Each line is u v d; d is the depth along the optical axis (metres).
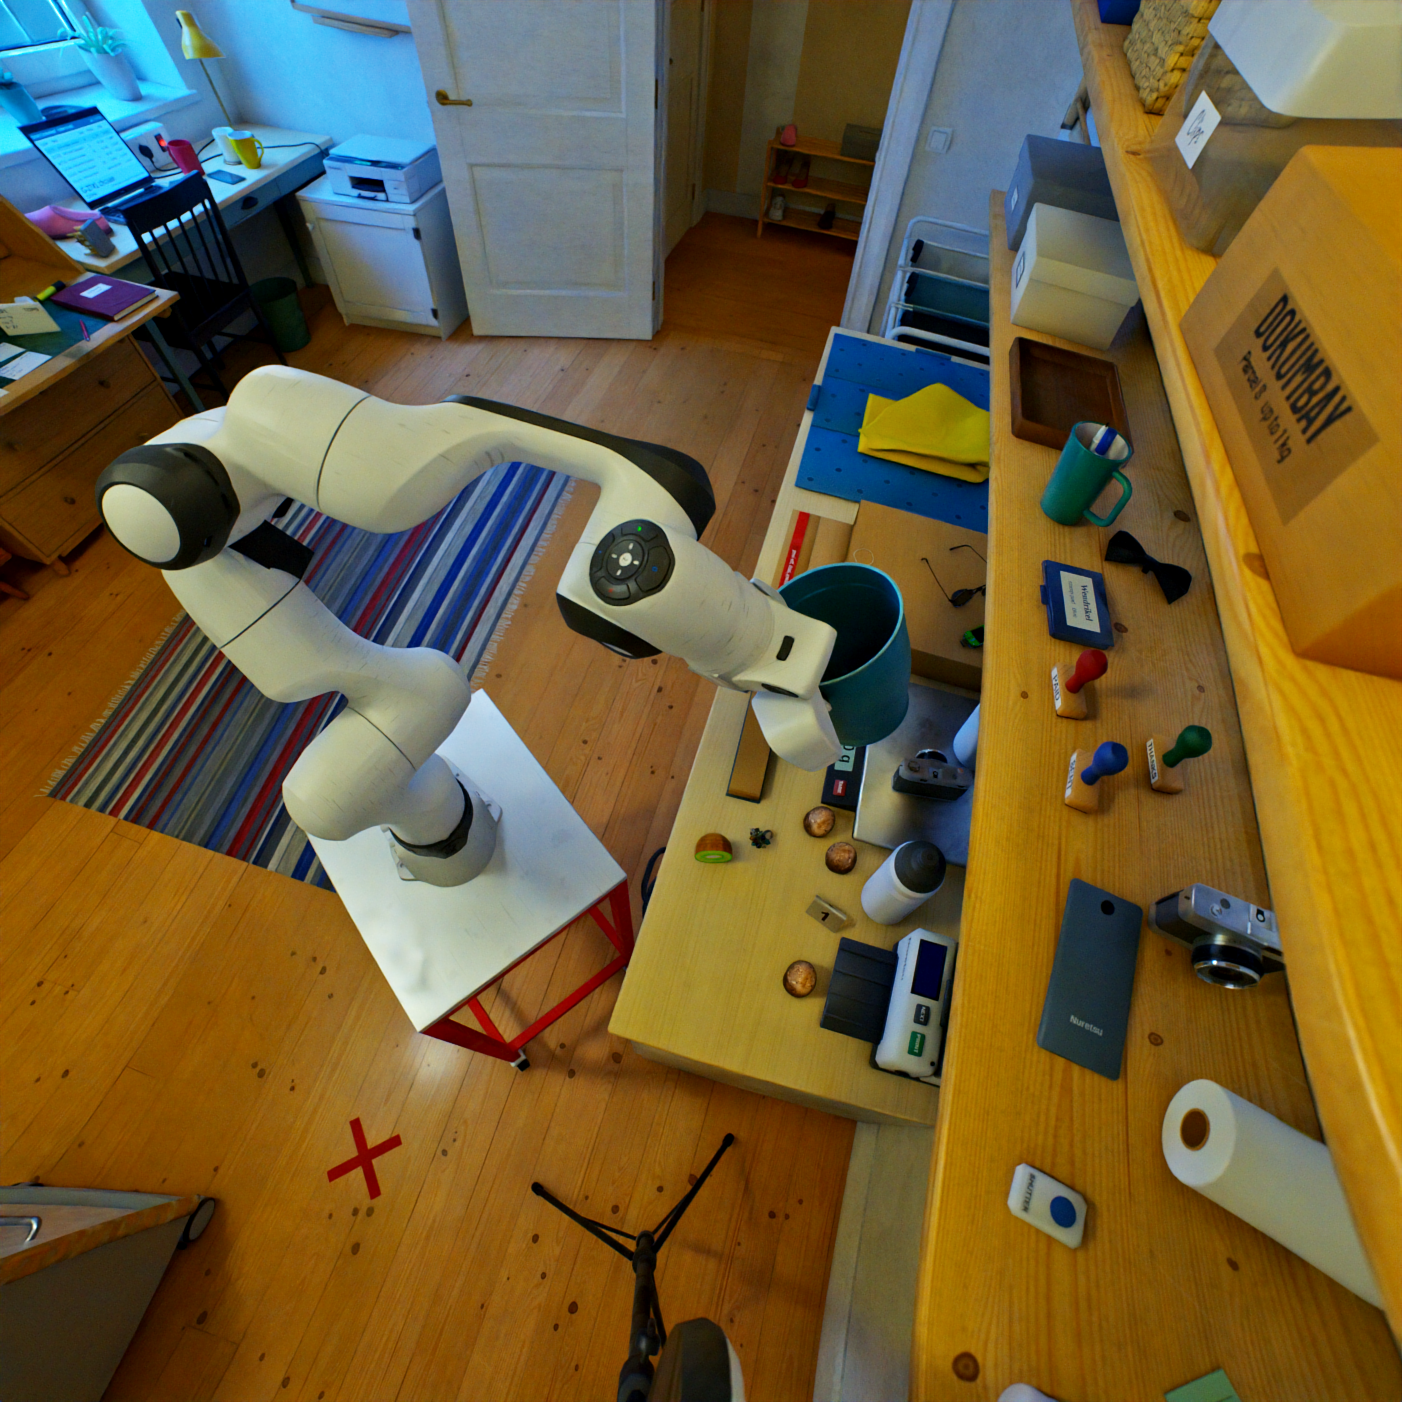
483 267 2.940
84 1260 1.093
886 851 1.032
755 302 3.540
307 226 2.810
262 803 1.907
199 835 1.841
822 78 3.437
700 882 0.994
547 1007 1.677
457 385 3.014
